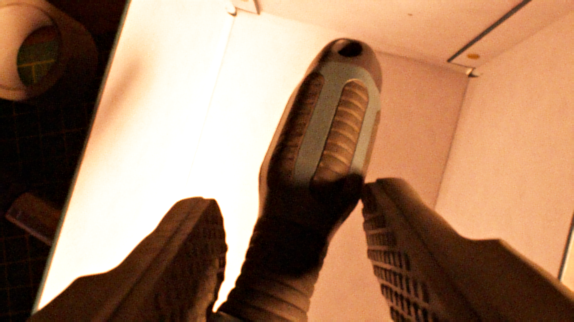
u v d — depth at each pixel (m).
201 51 0.335
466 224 0.300
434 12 0.283
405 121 0.368
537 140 0.238
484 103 0.329
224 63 0.381
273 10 0.363
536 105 0.249
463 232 0.301
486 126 0.313
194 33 0.308
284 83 0.376
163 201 0.345
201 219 0.087
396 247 0.068
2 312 0.383
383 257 0.078
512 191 0.249
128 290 0.057
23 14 0.366
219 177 0.375
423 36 0.328
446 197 0.355
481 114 0.329
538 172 0.228
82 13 0.399
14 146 0.391
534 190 0.227
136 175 0.276
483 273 0.050
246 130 0.376
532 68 0.267
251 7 0.359
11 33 0.379
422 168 0.364
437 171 0.363
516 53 0.298
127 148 0.252
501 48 0.302
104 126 0.219
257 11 0.364
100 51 0.391
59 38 0.346
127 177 0.263
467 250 0.057
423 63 0.369
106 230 0.255
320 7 0.328
